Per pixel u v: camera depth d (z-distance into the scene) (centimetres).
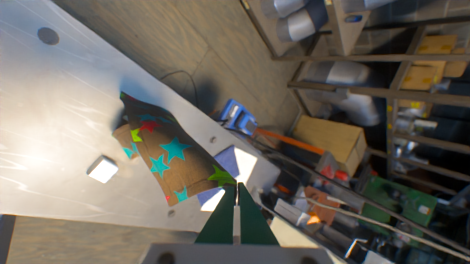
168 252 7.0
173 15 123.3
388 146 237.8
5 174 31.8
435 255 707.5
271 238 11.0
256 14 154.4
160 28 120.5
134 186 47.0
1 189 32.0
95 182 41.0
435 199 259.7
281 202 74.7
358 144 218.3
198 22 135.3
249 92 188.5
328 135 234.3
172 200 22.6
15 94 30.0
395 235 267.7
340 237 192.3
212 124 57.5
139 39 114.7
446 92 222.4
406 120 191.5
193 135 54.1
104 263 139.9
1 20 27.2
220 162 63.7
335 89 187.2
